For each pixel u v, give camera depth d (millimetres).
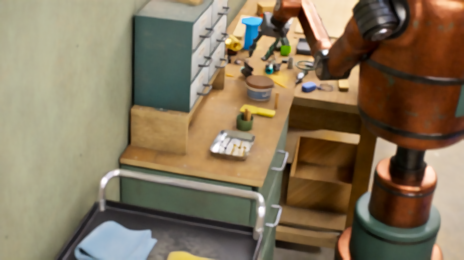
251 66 2769
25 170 1498
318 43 2318
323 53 2217
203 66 2129
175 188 2119
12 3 1329
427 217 2273
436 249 2417
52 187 1656
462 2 1853
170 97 2108
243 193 1813
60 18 1560
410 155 2193
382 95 2015
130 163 2108
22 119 1450
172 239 1762
